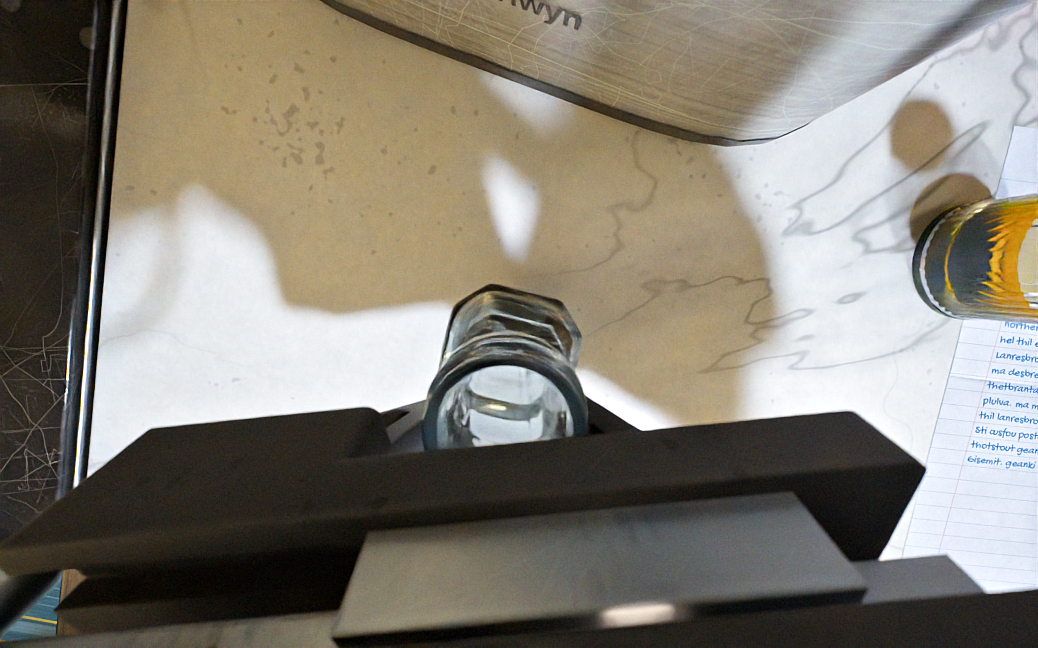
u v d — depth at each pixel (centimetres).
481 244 17.7
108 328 17.8
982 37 17.1
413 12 13.6
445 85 16.8
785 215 17.8
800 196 17.8
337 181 17.2
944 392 19.1
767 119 13.7
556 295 18.1
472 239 17.6
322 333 18.0
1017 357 19.0
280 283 17.7
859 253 18.2
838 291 18.4
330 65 16.6
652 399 18.8
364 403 18.5
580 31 11.7
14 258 16.6
